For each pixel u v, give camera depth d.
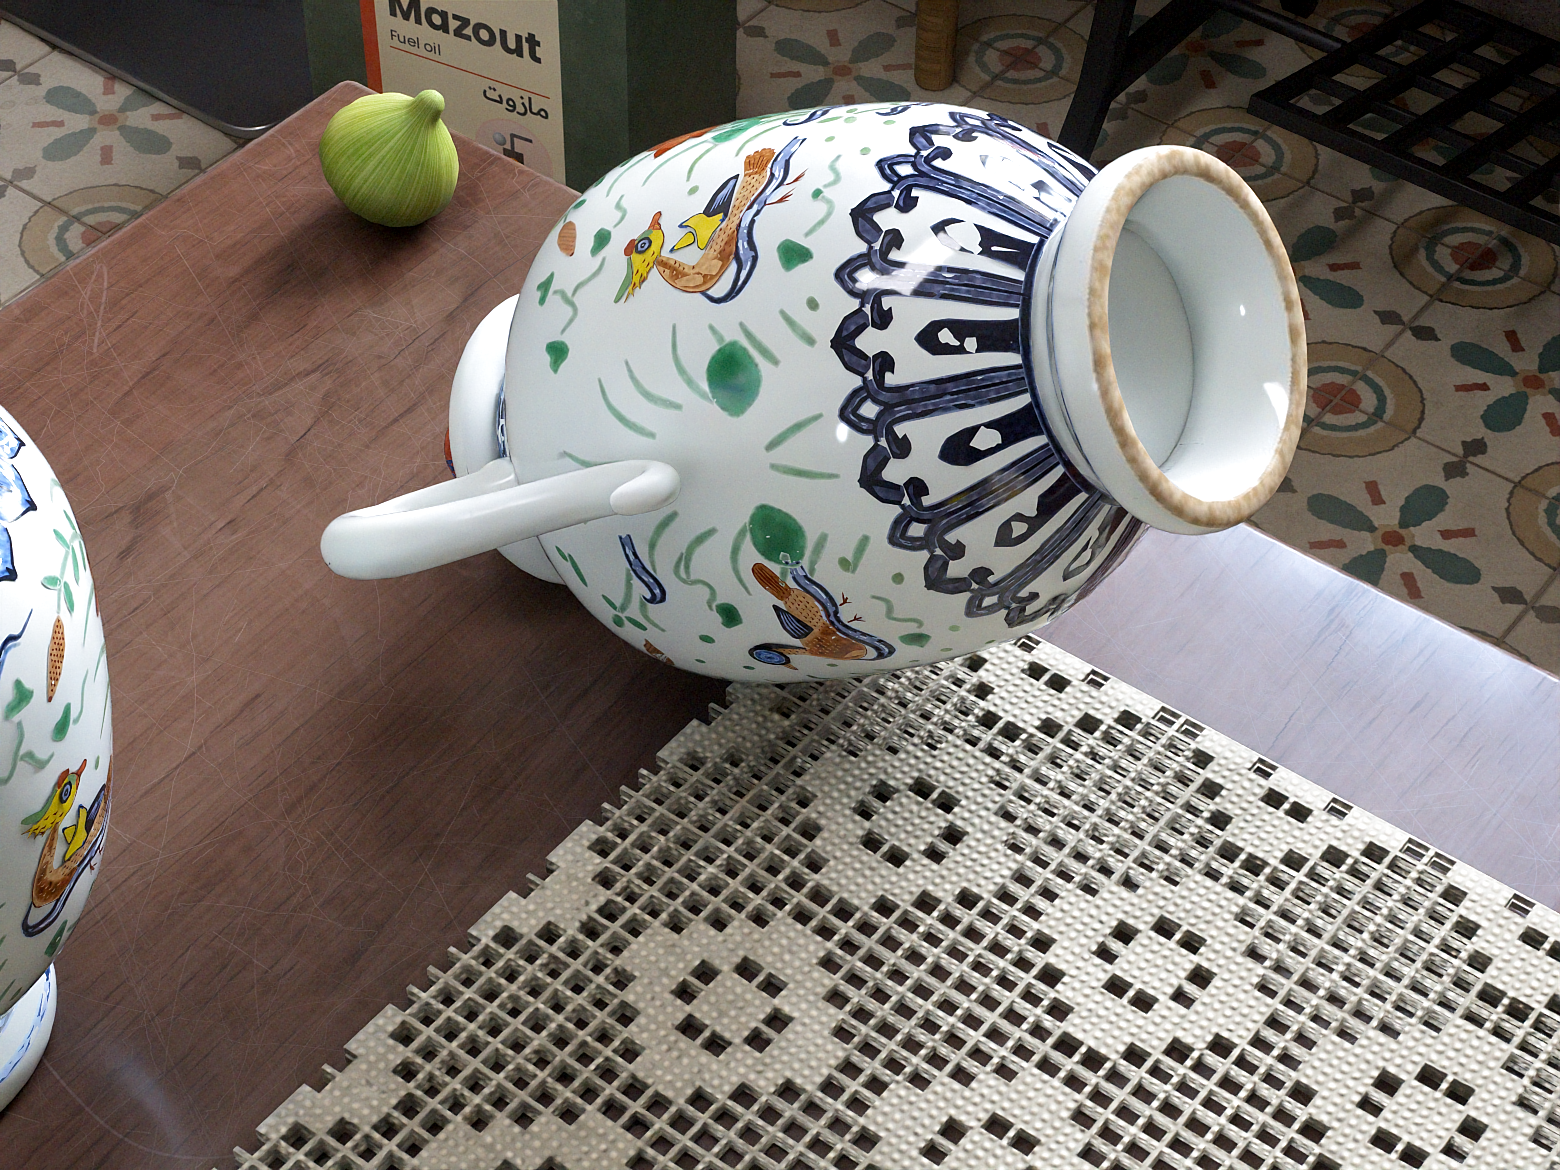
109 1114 0.774
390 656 0.890
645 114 2.108
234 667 0.886
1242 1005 0.798
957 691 0.873
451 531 0.770
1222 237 0.775
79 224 2.250
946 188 0.753
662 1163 0.761
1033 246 0.746
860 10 2.460
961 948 0.815
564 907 0.815
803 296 0.747
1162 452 0.778
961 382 0.738
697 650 0.814
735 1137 0.767
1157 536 0.930
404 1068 0.785
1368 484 2.069
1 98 2.358
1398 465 2.083
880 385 0.740
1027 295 0.741
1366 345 2.173
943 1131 0.774
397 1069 0.780
